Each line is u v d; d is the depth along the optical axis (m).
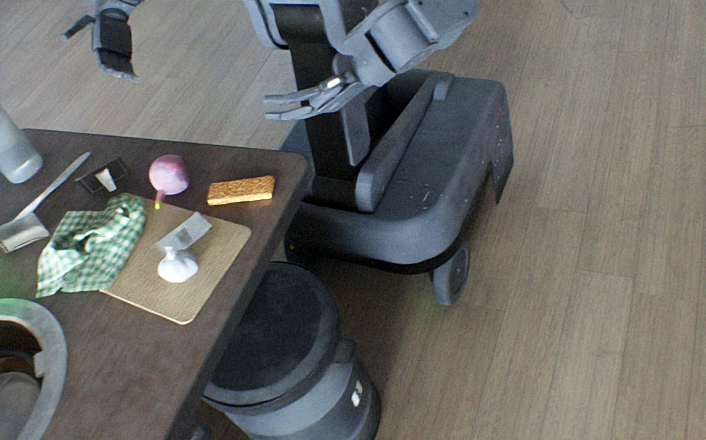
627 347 1.541
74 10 3.528
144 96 2.777
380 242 1.529
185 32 3.037
